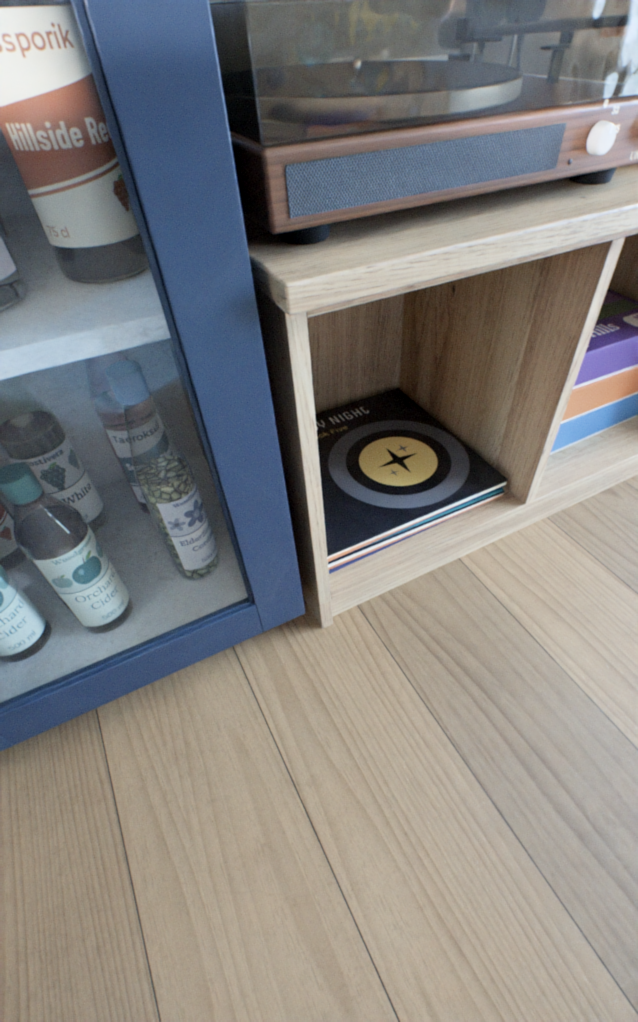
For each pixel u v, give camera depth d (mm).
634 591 744
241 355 374
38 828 551
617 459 832
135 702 648
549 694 639
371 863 519
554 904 491
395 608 736
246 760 594
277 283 346
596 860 515
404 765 585
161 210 292
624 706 625
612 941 471
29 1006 452
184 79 260
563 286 564
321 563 612
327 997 450
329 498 734
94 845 538
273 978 460
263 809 557
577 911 487
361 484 754
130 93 254
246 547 512
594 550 801
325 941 477
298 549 657
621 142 435
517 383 684
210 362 366
